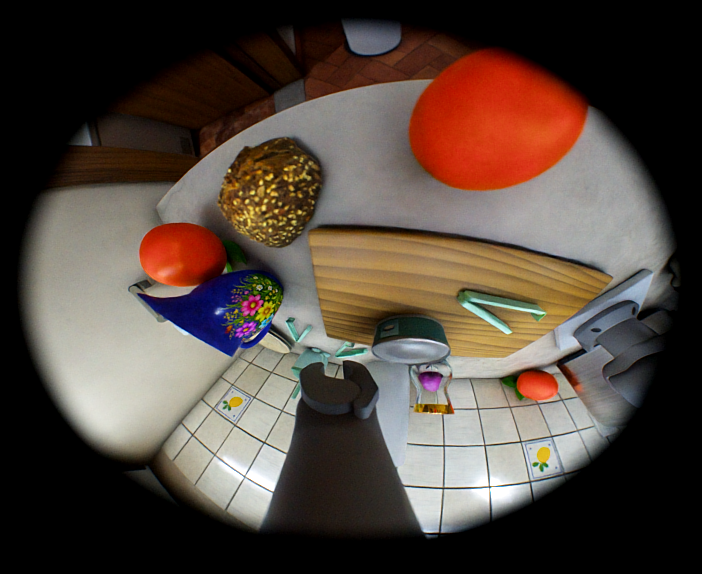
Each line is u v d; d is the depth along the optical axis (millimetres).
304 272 158
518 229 70
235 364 363
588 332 66
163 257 79
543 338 124
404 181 77
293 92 332
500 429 127
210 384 273
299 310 217
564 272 61
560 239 58
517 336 118
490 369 218
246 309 114
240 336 111
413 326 120
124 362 103
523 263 72
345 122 56
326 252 116
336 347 284
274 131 64
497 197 63
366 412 63
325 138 66
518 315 101
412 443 156
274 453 137
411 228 98
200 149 638
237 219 89
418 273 106
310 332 264
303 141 69
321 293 152
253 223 90
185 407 179
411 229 99
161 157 111
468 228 85
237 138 69
